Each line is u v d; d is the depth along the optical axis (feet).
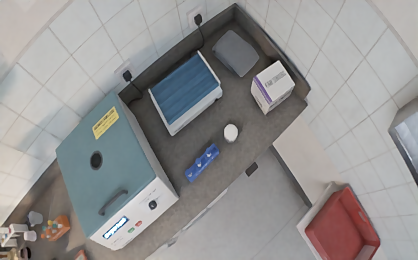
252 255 5.536
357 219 3.436
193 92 3.153
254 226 5.744
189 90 3.180
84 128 2.544
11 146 2.110
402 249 2.514
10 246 2.906
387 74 1.749
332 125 3.140
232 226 5.776
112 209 2.269
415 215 2.031
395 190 2.299
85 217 2.248
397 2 1.261
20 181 2.606
